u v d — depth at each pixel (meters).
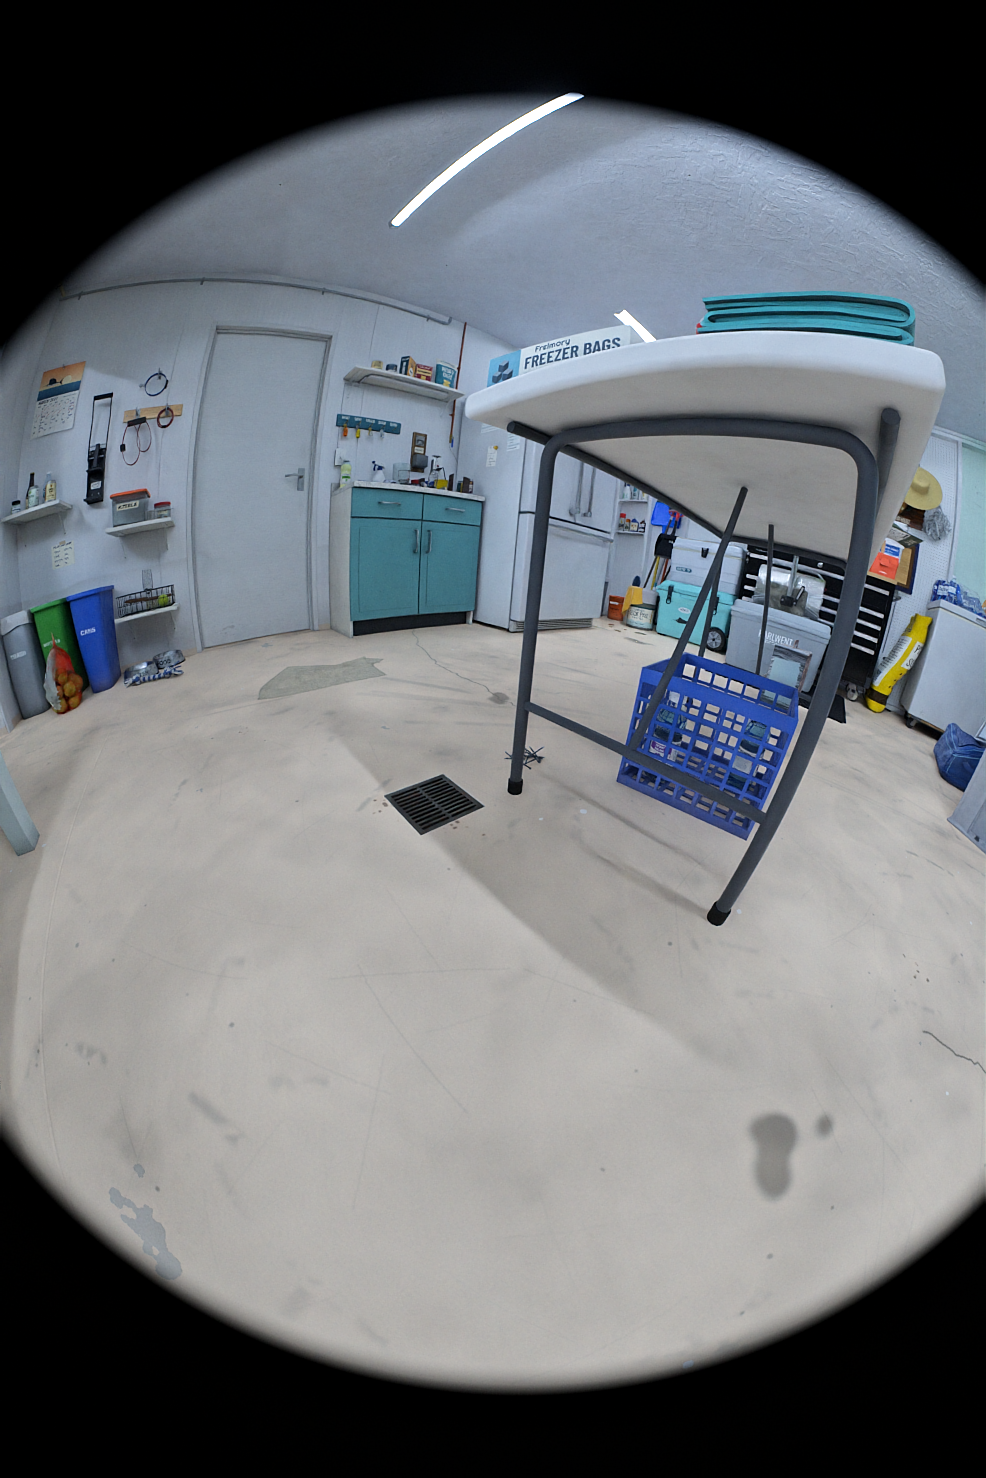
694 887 0.576
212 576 1.611
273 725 0.962
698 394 0.273
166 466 1.074
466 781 0.816
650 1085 0.291
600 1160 0.216
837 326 0.112
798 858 0.640
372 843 0.611
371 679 1.370
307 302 0.992
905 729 1.695
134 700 1.036
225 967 0.345
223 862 0.502
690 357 0.215
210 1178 0.113
